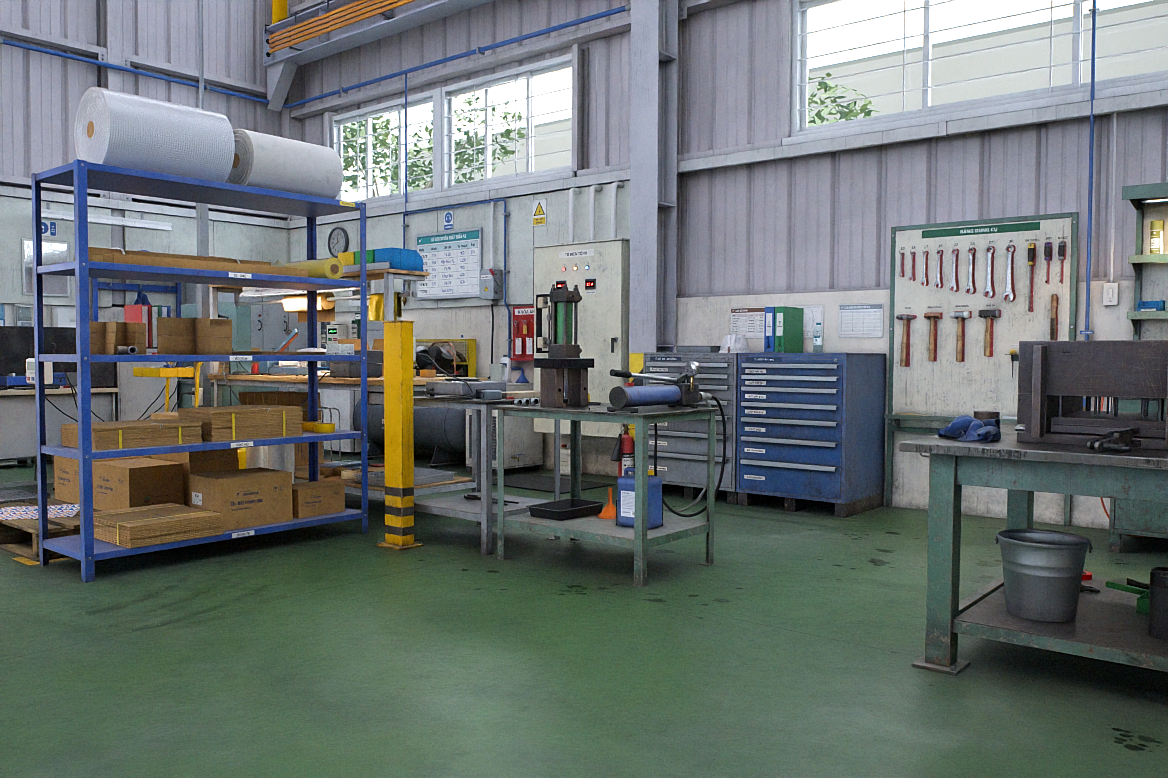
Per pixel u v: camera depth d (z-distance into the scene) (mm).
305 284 4899
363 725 2495
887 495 6120
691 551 4724
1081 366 2839
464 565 4391
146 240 9155
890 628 3401
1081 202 5514
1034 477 2772
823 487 5767
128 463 4968
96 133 4144
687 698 2704
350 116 9768
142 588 3924
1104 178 5459
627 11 7576
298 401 6487
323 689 2761
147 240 9163
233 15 9983
